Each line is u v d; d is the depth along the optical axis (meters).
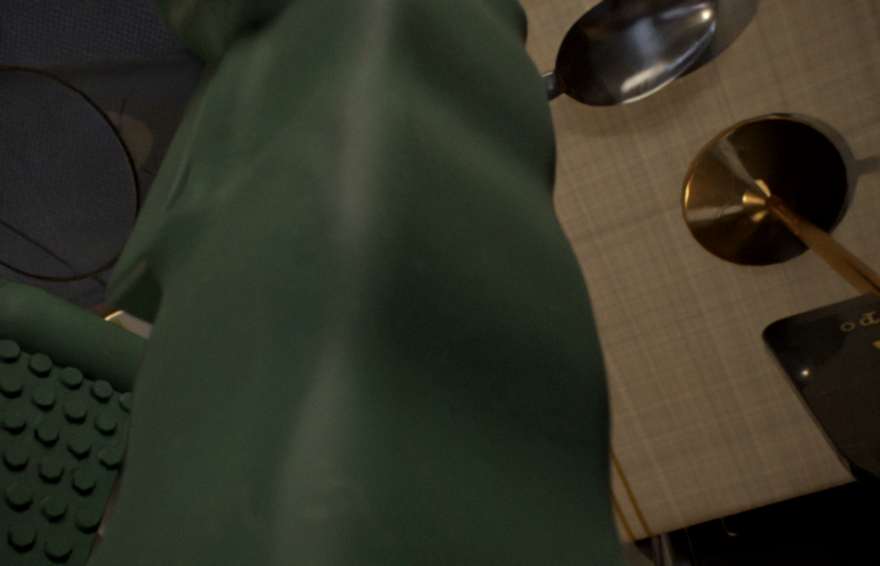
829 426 0.152
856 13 0.264
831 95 0.276
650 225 0.305
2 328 0.090
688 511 0.351
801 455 0.331
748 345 0.318
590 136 0.294
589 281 0.318
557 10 0.278
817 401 0.161
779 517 0.401
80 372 0.094
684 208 0.295
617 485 0.353
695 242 0.305
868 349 0.170
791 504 0.409
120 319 0.340
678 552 0.398
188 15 0.053
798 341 0.184
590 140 0.295
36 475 0.085
